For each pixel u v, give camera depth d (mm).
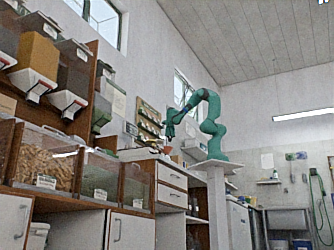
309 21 4841
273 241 4832
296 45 5374
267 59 5745
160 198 2372
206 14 4680
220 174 2637
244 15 4702
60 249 1855
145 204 2209
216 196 2546
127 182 2047
